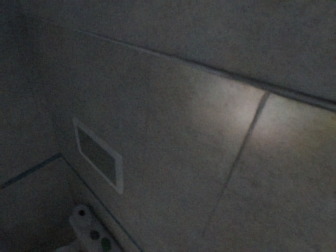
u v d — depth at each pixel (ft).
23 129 4.678
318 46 0.881
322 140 0.977
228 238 1.738
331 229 1.096
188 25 1.300
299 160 1.087
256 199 1.380
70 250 5.532
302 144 1.047
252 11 1.014
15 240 6.628
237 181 1.442
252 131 1.222
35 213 6.342
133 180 2.709
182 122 1.630
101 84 2.382
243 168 1.365
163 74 1.589
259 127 1.181
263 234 1.447
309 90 0.961
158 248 2.942
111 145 2.814
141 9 1.540
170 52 1.487
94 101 2.696
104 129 2.789
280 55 0.995
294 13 0.899
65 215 7.026
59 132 4.700
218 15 1.141
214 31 1.191
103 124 2.753
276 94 1.052
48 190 6.048
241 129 1.270
